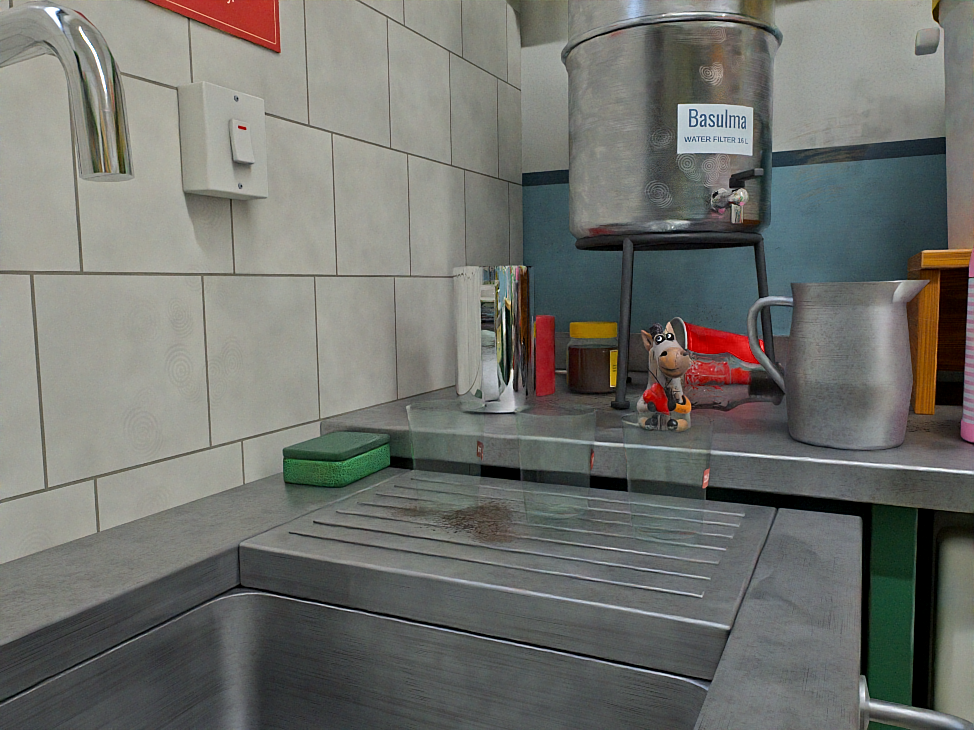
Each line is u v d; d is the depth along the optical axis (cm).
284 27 74.7
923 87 102.8
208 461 67.4
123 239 59.2
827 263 109.6
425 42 98.2
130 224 59.7
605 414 81.8
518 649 45.5
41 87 53.1
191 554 52.2
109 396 58.4
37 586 47.1
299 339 77.8
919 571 80.4
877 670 61.9
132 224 59.8
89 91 28.7
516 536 54.6
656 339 71.8
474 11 110.0
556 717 44.9
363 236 87.2
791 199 110.9
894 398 62.0
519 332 82.4
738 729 30.9
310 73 78.3
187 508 63.3
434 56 100.3
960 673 60.8
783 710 32.2
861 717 34.1
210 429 67.5
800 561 49.2
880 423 62.2
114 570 49.5
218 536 55.9
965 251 75.1
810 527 56.0
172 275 63.4
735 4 80.8
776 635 39.0
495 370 78.9
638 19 80.5
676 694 41.6
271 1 72.6
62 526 55.3
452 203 105.7
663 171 81.9
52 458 54.5
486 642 46.5
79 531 56.5
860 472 58.8
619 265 122.6
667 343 71.1
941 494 56.6
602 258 123.7
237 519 60.0
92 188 56.7
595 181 86.4
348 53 83.9
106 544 54.6
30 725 41.4
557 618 44.3
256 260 72.0
